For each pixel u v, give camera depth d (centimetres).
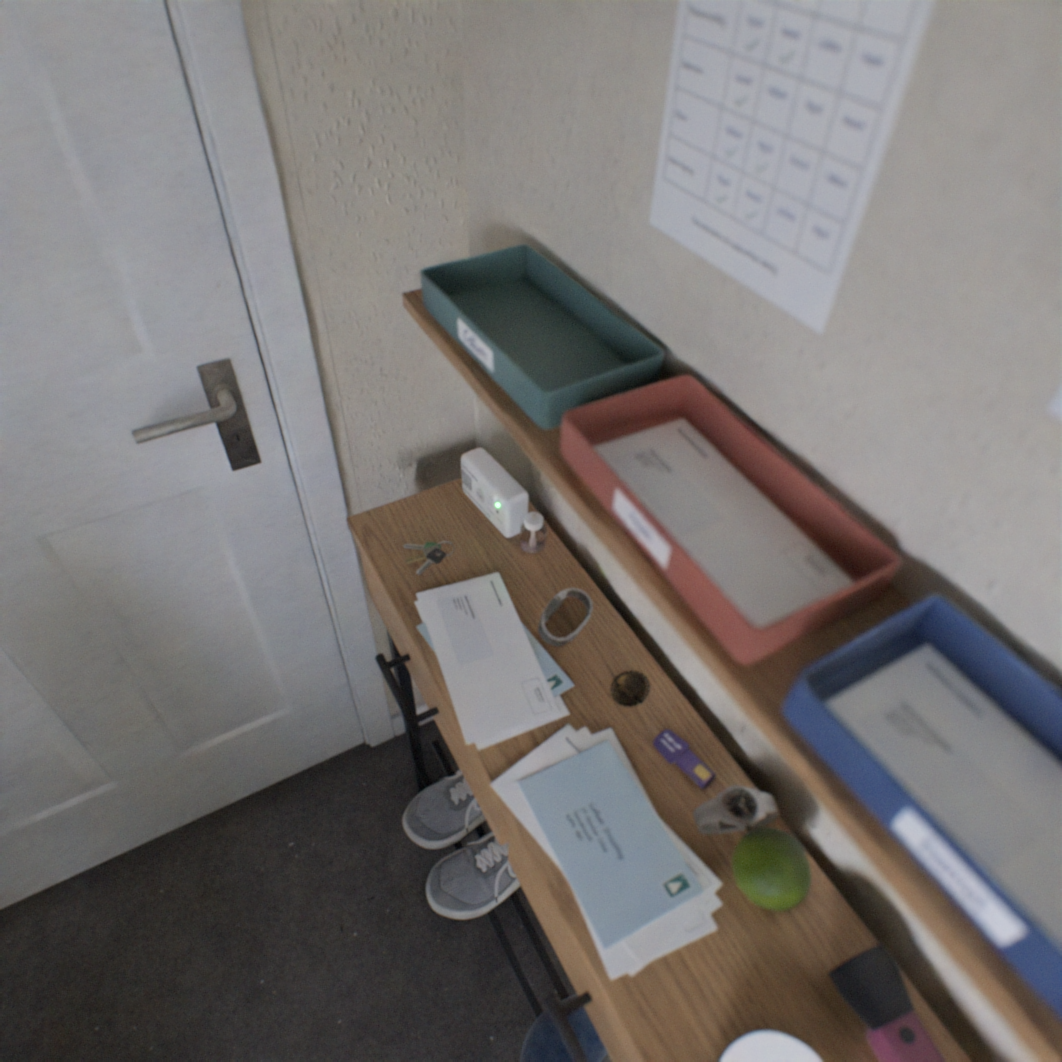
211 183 80.9
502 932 128.1
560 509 104.3
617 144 66.1
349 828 157.8
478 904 127.8
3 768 121.0
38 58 67.4
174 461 100.3
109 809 140.8
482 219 94.9
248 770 155.1
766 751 78.5
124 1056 129.3
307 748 160.7
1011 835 41.8
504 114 81.4
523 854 76.9
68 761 127.5
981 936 38.7
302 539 120.9
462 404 119.0
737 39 50.8
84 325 83.9
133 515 103.4
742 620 47.5
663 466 62.7
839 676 49.0
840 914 70.3
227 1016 133.9
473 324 70.6
